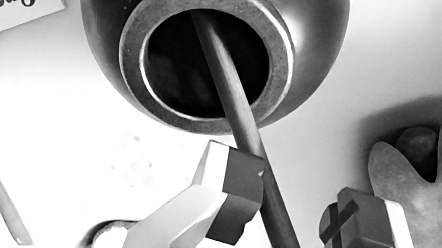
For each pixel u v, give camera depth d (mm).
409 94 217
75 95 228
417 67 207
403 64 206
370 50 202
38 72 220
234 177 93
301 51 118
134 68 116
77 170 264
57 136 247
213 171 92
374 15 191
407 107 222
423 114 224
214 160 95
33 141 250
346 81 214
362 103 222
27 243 307
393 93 217
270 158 250
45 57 214
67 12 198
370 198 104
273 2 108
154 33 178
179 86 177
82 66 216
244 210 92
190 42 186
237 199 90
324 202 271
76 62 215
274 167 254
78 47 209
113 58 123
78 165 261
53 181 272
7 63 217
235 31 186
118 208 285
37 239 312
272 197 106
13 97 231
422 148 207
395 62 206
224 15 186
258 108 122
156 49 178
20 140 250
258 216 283
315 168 253
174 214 80
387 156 209
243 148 113
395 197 203
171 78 178
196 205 83
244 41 186
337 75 212
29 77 222
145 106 124
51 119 239
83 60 214
